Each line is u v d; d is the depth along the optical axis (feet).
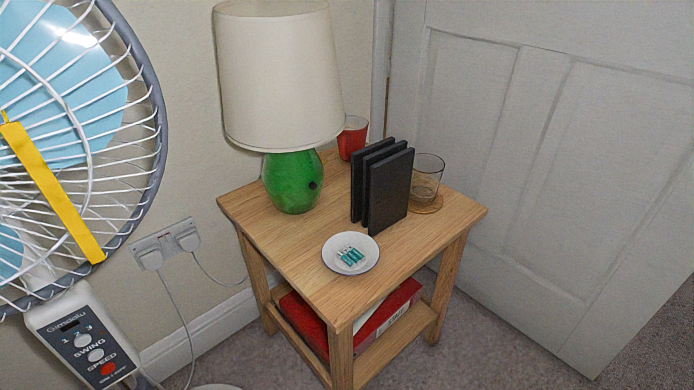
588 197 2.646
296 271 2.118
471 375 3.399
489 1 2.553
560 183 2.756
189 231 2.781
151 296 2.911
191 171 2.627
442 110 3.272
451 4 2.767
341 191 2.734
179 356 3.374
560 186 2.766
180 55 2.211
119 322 2.824
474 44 2.804
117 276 2.627
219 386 3.257
